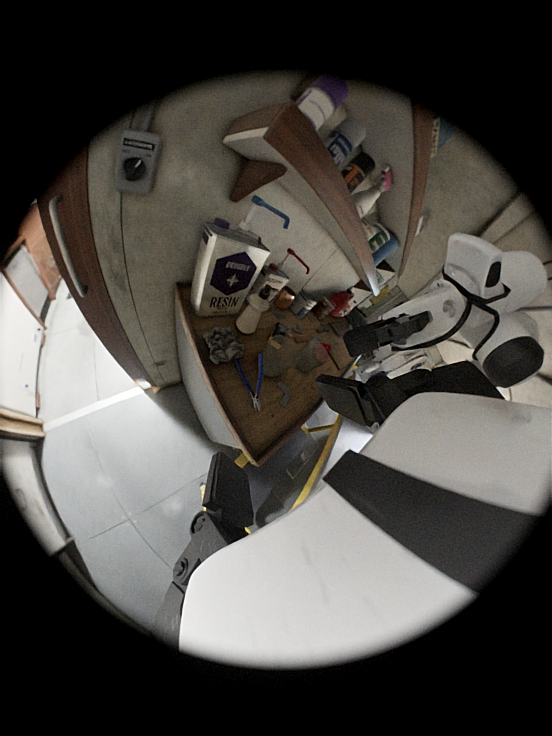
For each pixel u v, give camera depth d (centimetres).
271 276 40.6
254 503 62.3
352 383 6.3
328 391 8.4
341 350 82.0
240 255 25.0
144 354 48.1
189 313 33.5
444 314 8.8
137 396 71.7
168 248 22.8
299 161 8.3
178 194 13.0
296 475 117.2
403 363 231.1
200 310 33.6
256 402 31.9
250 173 13.5
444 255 43.1
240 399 32.2
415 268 92.0
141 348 44.2
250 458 26.7
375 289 88.3
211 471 5.8
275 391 39.6
